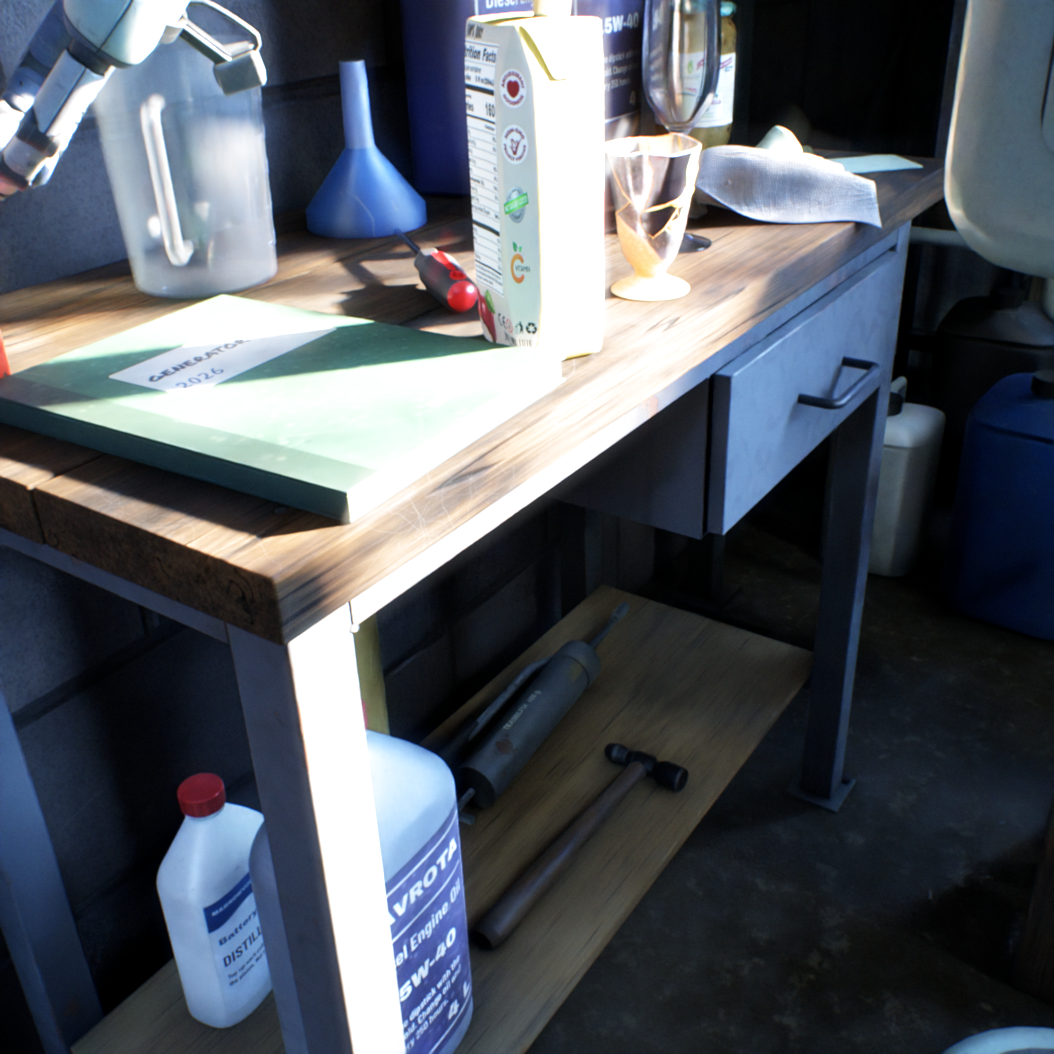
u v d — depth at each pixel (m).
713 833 1.504
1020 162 0.212
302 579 0.490
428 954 0.908
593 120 0.629
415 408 0.592
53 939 0.973
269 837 0.626
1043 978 1.243
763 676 1.463
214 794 0.951
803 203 0.990
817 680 1.473
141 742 1.131
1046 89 0.204
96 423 0.591
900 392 2.077
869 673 1.802
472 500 0.585
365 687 1.047
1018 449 1.753
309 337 0.701
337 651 0.570
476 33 0.633
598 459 0.978
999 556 1.842
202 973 0.988
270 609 0.484
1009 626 1.880
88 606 1.036
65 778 1.063
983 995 1.267
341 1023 0.668
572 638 1.556
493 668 1.675
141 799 1.149
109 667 1.080
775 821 1.519
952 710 1.713
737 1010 1.261
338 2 1.111
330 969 0.648
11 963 1.068
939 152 2.571
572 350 0.691
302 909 0.638
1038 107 0.206
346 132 0.986
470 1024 1.019
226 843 0.968
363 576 0.525
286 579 0.482
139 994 1.061
